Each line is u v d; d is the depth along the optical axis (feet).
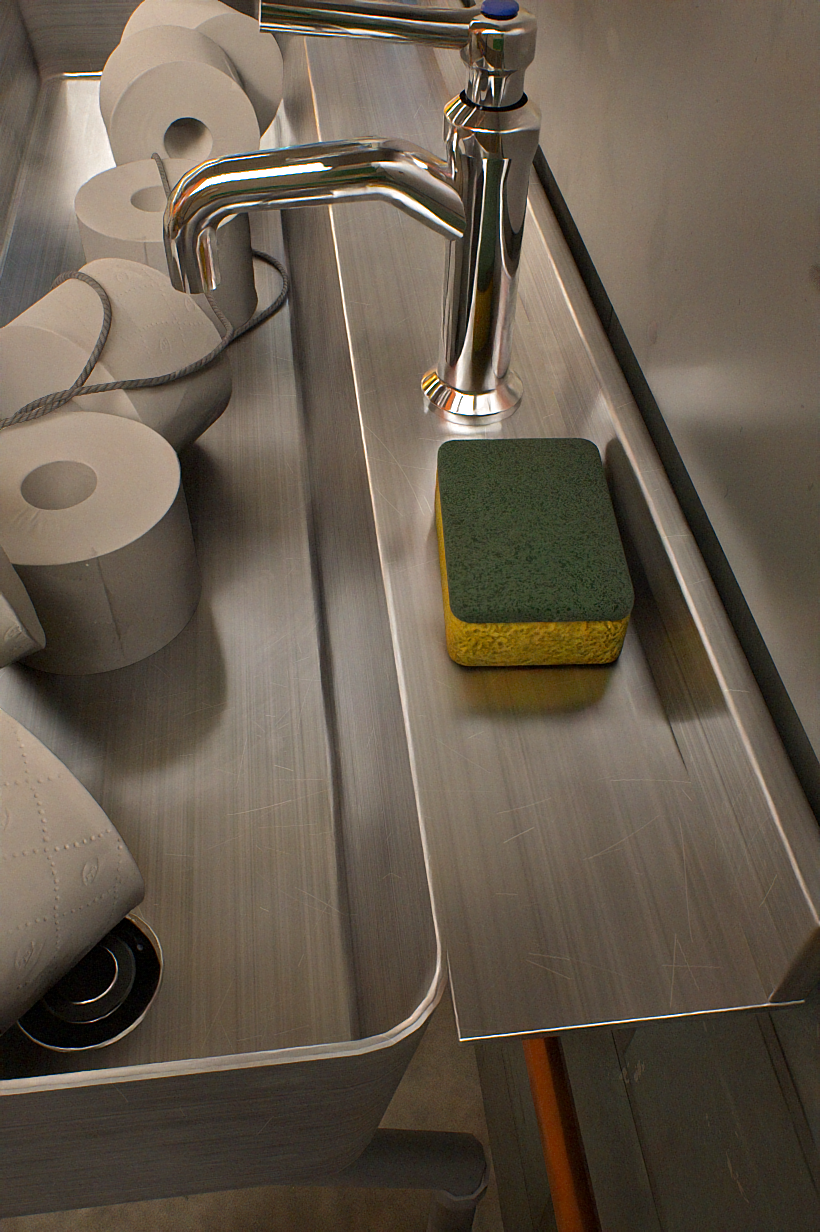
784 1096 1.156
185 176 1.368
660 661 1.259
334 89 2.432
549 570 1.266
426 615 1.358
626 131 1.364
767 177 0.986
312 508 2.385
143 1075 0.975
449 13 1.257
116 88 3.011
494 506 1.340
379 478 1.533
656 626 1.264
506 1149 3.201
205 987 1.658
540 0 1.731
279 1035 1.611
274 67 3.445
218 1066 0.981
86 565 1.872
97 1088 0.982
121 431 2.093
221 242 2.669
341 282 1.884
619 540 1.304
